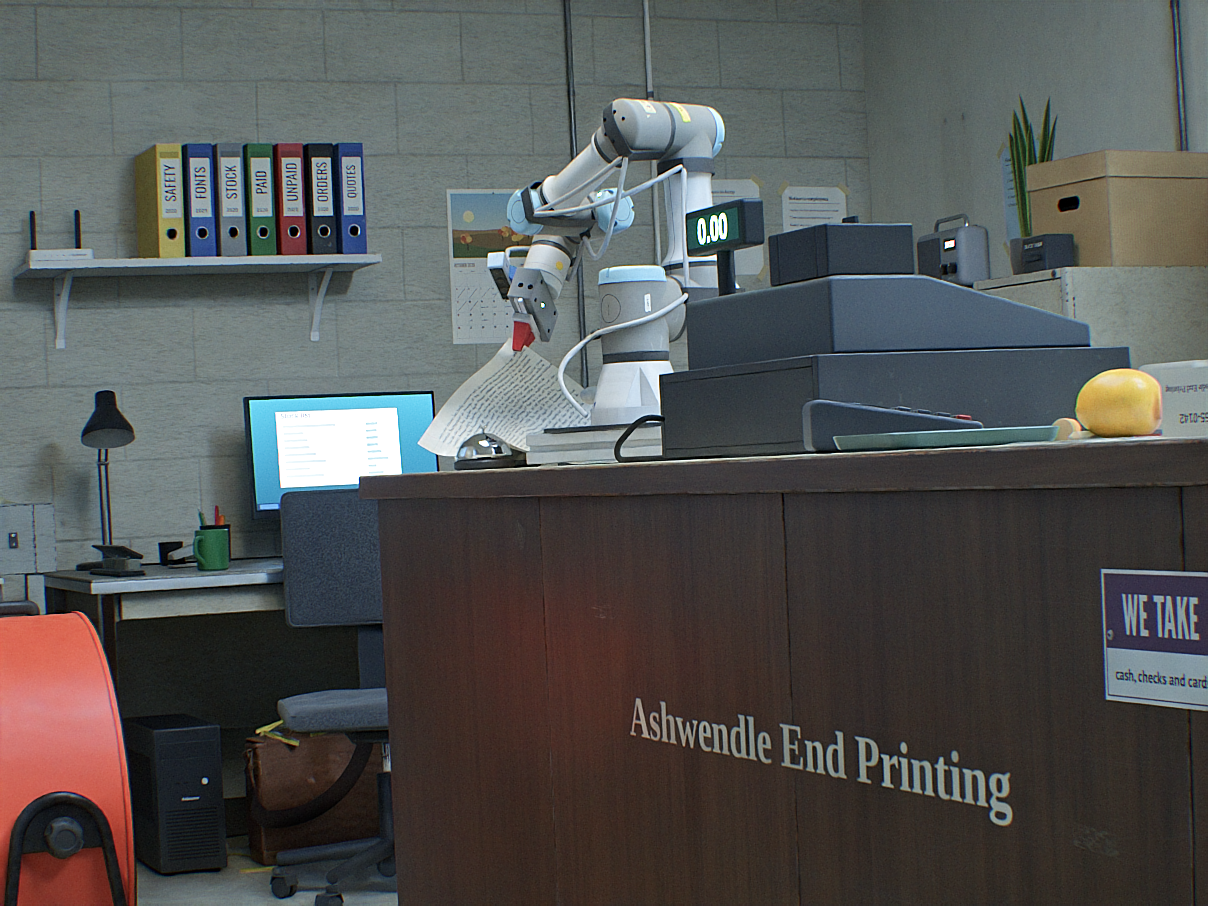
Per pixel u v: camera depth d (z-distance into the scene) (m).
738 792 2.507
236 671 6.441
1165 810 1.820
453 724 3.317
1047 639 1.964
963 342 2.676
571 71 6.949
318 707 5.290
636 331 3.194
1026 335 2.708
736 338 2.824
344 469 6.426
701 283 3.276
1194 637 1.777
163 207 6.245
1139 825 1.852
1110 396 2.432
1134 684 1.850
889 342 2.639
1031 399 2.686
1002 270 6.692
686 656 2.611
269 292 6.618
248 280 6.596
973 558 2.065
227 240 6.305
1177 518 1.793
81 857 3.656
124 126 6.468
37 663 3.761
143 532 6.471
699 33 7.137
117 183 6.458
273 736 6.020
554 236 3.498
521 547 3.050
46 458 6.372
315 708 5.278
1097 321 5.196
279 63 6.638
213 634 6.419
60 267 6.135
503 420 3.504
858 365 2.601
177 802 5.881
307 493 5.688
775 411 2.676
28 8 6.369
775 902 2.438
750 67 7.200
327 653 6.540
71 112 6.412
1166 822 1.819
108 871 3.653
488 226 6.865
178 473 6.511
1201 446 1.722
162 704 6.361
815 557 2.330
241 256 6.322
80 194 6.419
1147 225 5.297
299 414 6.383
